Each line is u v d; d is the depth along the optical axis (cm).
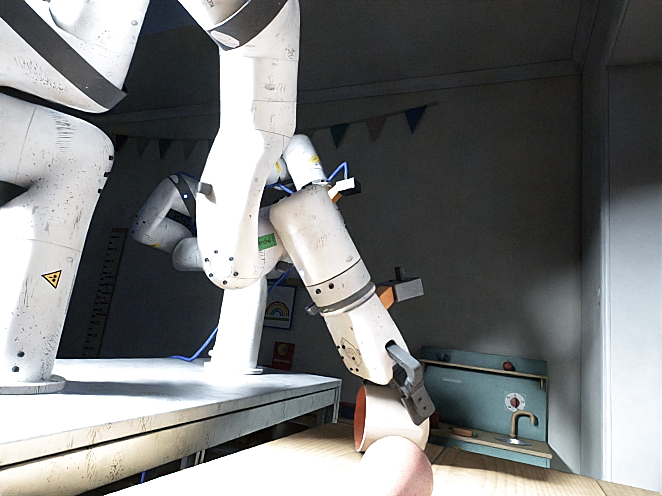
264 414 66.5
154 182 357.8
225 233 45.7
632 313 147.8
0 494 28.8
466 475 49.4
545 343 222.1
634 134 160.9
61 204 47.8
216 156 46.1
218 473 39.4
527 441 204.6
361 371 53.3
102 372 65.8
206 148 344.7
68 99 46.7
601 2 192.8
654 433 138.0
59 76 44.4
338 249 49.1
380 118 289.8
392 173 277.8
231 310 92.6
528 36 233.3
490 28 231.1
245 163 45.0
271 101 45.4
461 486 45.0
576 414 209.8
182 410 46.7
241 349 91.0
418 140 276.4
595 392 173.2
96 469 36.3
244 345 91.4
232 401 56.7
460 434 198.5
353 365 54.6
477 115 265.4
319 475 42.6
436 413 208.3
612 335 148.5
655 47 157.4
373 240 271.6
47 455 32.4
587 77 226.9
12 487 29.6
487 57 253.6
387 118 288.8
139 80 327.9
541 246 233.8
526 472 54.4
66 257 48.5
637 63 166.5
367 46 257.6
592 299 187.7
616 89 167.1
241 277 47.4
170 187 105.7
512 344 227.7
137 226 106.9
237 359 90.4
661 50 158.5
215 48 278.0
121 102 366.1
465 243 249.6
